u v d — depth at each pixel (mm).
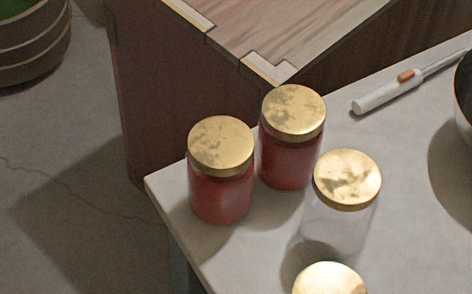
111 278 1748
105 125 2019
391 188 964
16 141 1974
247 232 916
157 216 1854
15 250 1781
